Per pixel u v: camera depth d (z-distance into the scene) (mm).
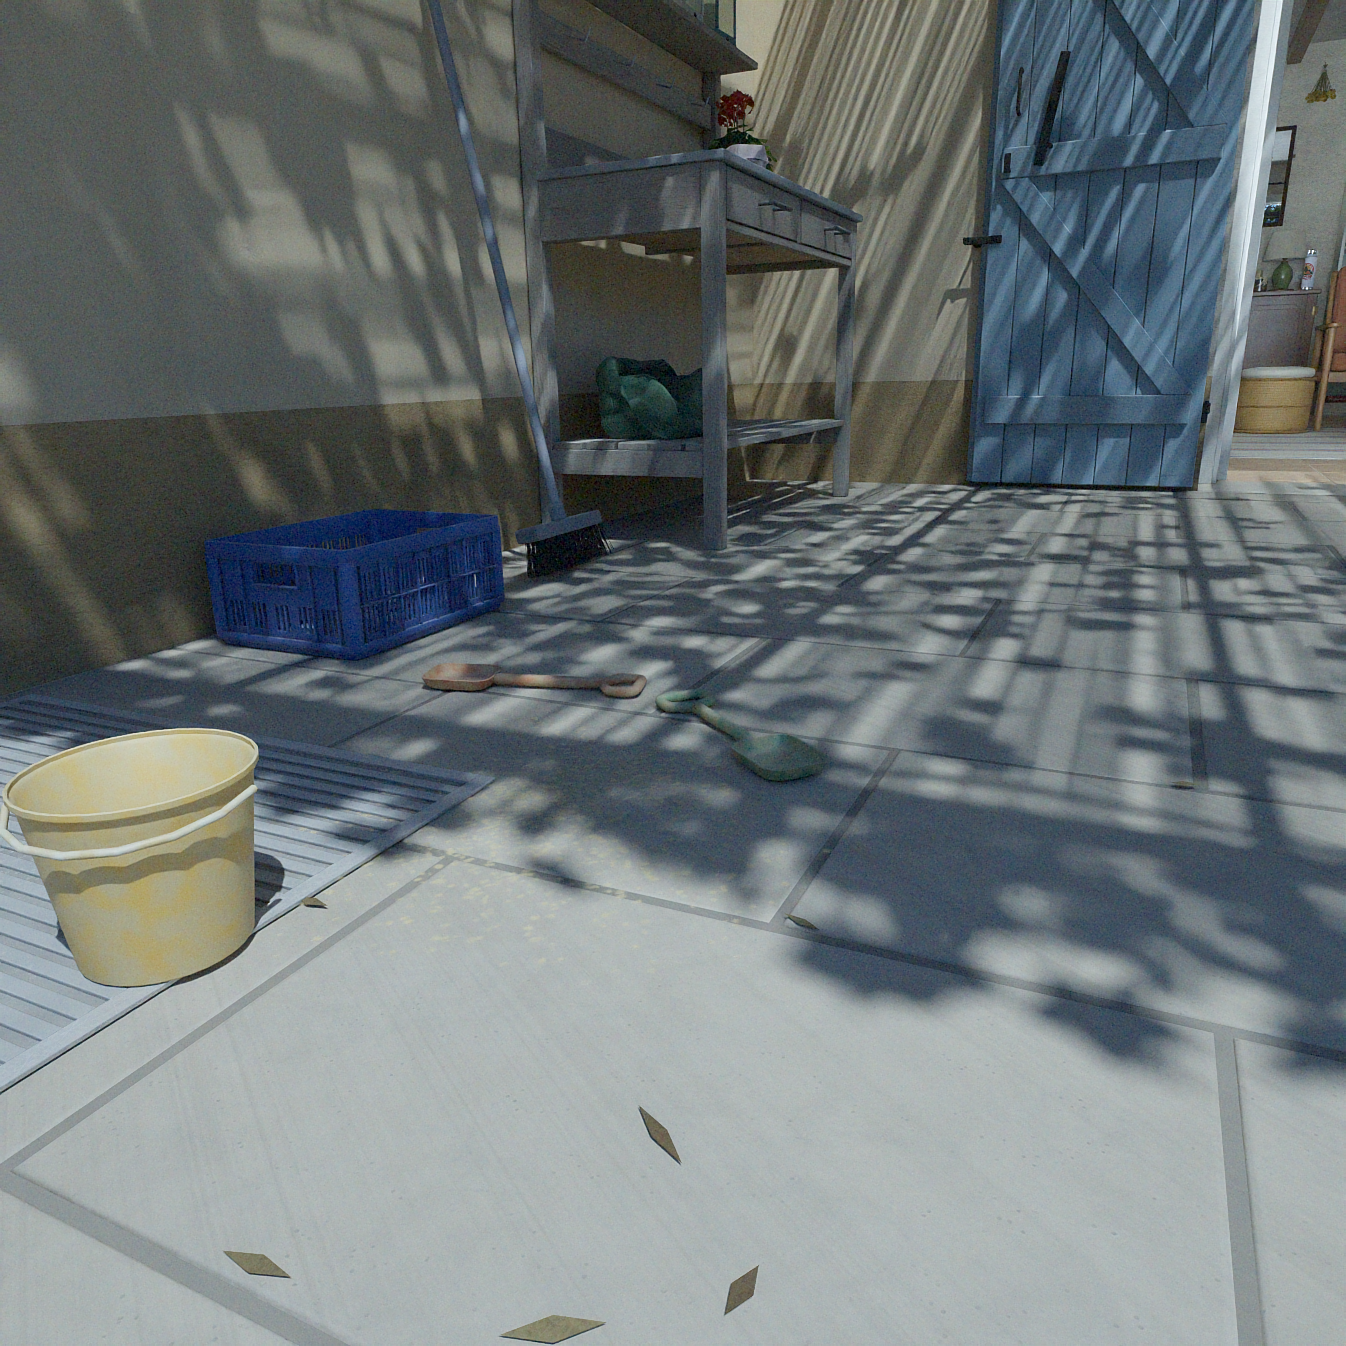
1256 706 1230
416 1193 524
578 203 2284
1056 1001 672
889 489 3485
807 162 3496
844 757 1100
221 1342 445
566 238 2320
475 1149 553
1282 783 1002
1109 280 3148
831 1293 462
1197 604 1745
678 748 1136
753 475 3893
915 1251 483
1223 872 832
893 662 1446
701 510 3063
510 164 2293
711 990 691
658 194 2198
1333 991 673
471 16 2116
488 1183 529
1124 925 757
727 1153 546
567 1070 614
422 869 872
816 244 2757
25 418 1371
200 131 1566
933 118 3289
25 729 1235
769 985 696
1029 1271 471
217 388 1645
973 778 1032
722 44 2843
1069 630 1595
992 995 679
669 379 2707
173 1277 480
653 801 997
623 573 2134
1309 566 2043
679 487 3306
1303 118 7066
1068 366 3264
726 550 2371
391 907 809
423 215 2048
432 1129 568
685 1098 589
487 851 899
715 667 1445
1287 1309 449
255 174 1667
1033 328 3278
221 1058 632
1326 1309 449
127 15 1440
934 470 3592
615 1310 456
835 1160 540
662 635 1626
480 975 714
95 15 1398
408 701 1320
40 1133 574
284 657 1541
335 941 764
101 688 1406
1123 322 3146
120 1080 617
